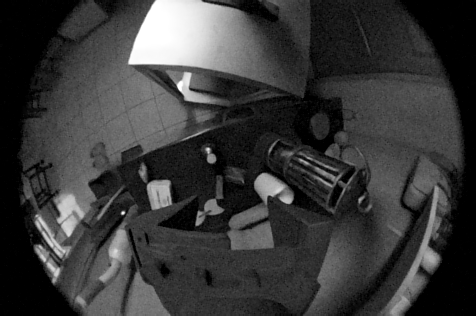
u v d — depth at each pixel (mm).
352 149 676
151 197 285
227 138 332
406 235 142
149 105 950
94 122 784
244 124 333
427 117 220
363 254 199
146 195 312
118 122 890
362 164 520
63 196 732
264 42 246
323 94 1073
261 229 414
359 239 243
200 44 214
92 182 803
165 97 974
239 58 247
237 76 266
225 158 346
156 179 309
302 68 291
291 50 267
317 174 171
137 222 56
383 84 473
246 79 277
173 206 92
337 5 381
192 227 111
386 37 249
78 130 715
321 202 161
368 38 380
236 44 234
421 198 136
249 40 236
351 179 122
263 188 340
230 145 339
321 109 387
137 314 131
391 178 350
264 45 248
